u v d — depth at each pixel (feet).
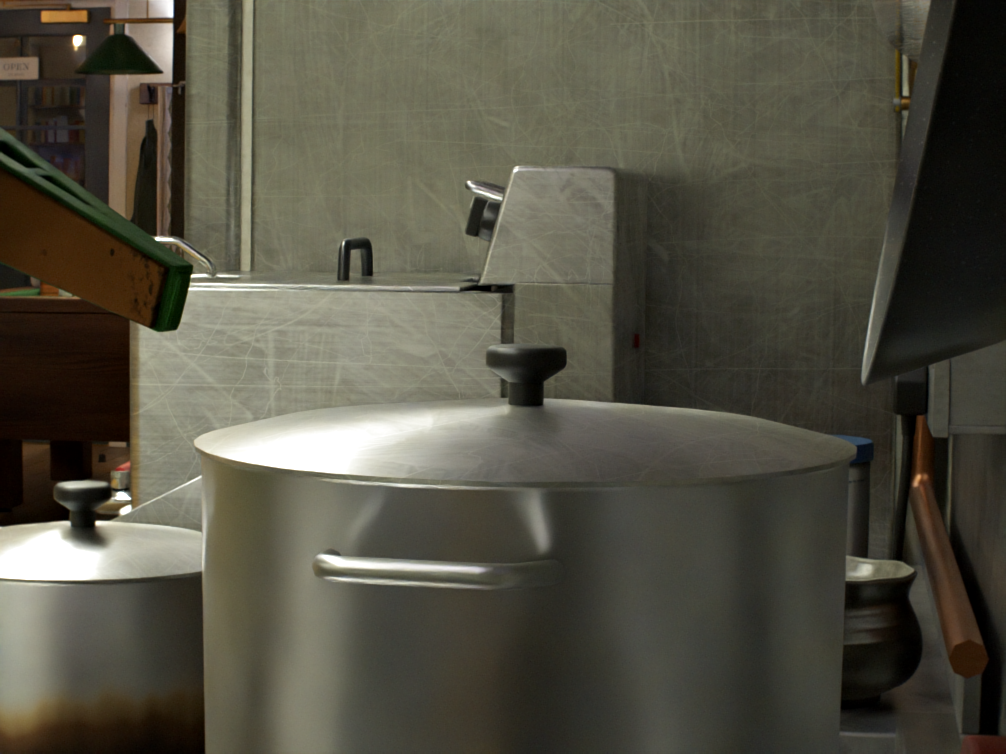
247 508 2.867
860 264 6.761
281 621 2.826
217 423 5.940
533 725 2.719
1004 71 2.368
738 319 6.822
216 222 7.007
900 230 3.145
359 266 6.960
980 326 2.624
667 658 2.745
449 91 6.881
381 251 6.947
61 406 28.042
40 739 3.979
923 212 2.424
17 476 28.571
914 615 4.882
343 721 2.778
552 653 2.713
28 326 28.018
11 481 28.362
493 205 5.953
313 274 6.578
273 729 2.851
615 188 5.772
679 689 2.755
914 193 2.407
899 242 3.133
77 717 3.975
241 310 5.908
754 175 6.782
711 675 2.774
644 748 2.745
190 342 5.933
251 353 5.914
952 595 4.677
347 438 2.886
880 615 4.783
